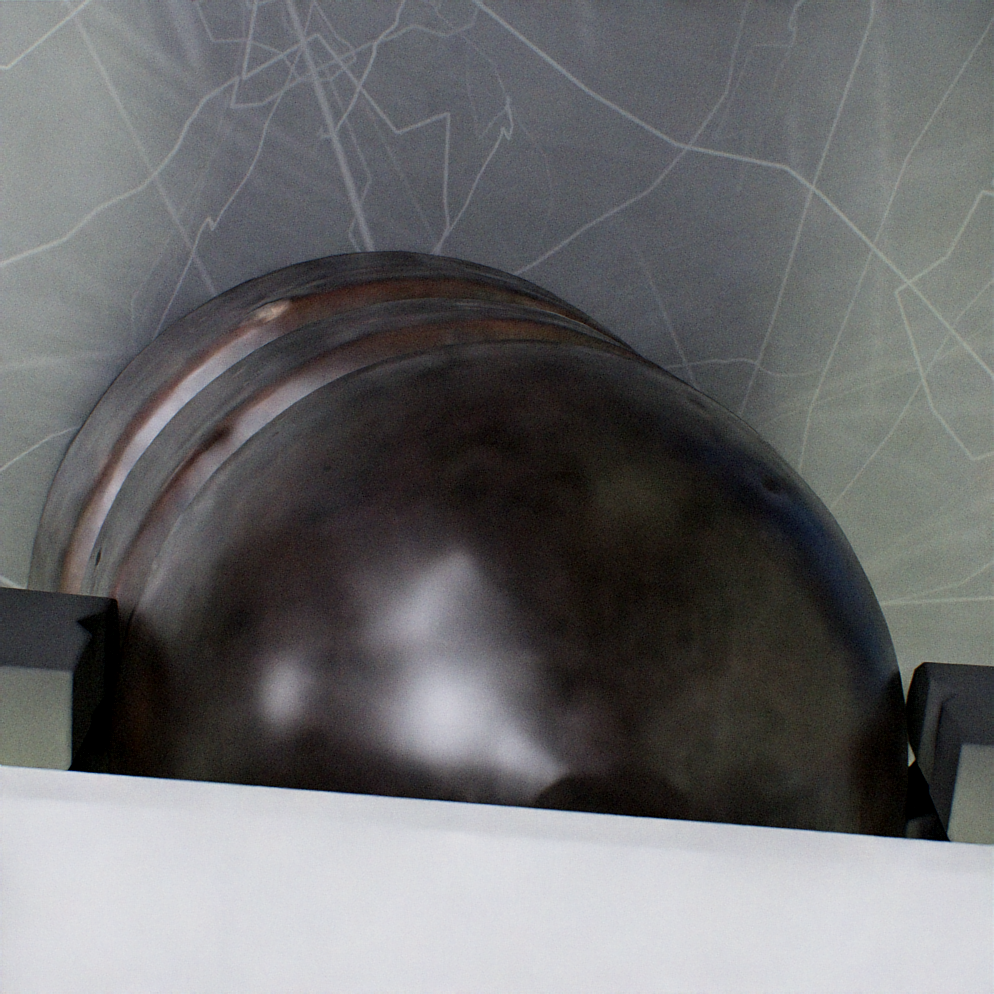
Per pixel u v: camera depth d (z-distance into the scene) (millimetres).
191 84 202
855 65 214
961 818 139
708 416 145
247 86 203
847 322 217
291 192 204
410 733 127
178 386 183
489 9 206
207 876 94
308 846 97
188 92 202
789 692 132
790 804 131
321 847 97
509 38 207
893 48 215
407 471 134
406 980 87
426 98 206
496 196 208
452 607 128
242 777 131
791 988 89
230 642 134
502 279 196
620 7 209
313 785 129
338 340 162
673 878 97
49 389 202
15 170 199
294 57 203
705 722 128
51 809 99
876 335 218
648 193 211
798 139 214
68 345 202
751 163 213
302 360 161
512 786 125
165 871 94
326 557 132
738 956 91
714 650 130
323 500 135
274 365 164
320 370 158
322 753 128
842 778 135
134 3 200
